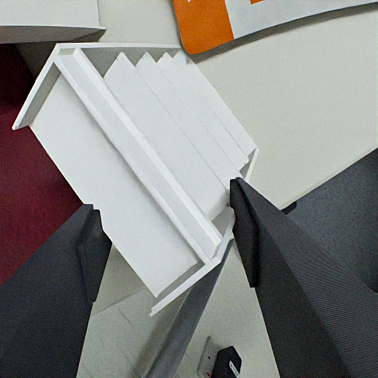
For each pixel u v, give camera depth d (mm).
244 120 167
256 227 77
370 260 891
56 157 94
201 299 499
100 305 236
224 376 543
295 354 52
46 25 128
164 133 111
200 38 154
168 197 81
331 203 886
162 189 81
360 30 137
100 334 429
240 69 160
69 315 67
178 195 85
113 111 83
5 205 136
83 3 153
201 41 154
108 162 89
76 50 82
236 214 97
